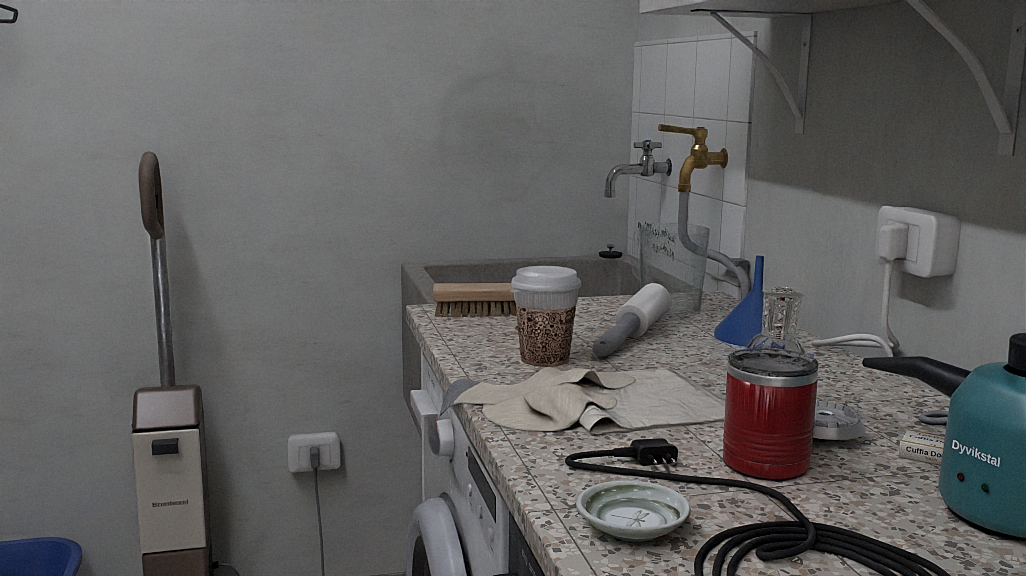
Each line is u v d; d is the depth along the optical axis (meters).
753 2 1.316
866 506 0.860
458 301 1.533
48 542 2.084
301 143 2.078
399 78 2.101
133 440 1.932
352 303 2.180
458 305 1.532
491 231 2.226
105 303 2.045
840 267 1.450
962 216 1.186
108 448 2.110
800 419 0.900
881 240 1.236
